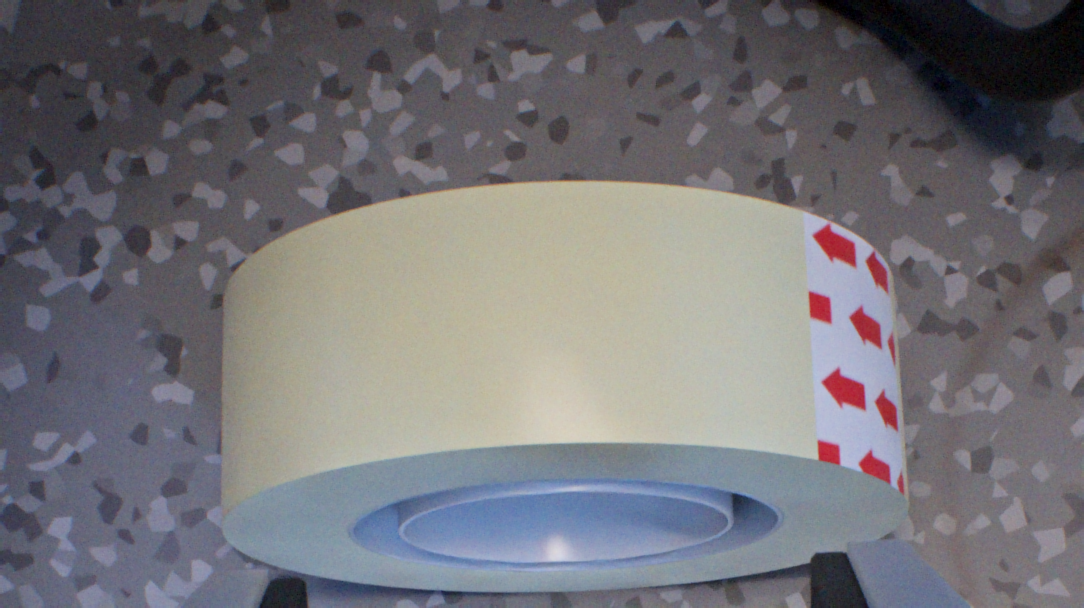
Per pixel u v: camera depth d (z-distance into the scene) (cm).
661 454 13.5
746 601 18.5
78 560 18.8
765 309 13.8
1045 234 19.0
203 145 19.5
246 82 19.6
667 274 13.5
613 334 13.3
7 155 19.6
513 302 13.3
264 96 19.6
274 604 9.9
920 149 19.2
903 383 18.8
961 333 18.8
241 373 14.6
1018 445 18.6
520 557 17.0
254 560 18.8
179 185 19.5
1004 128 19.2
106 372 19.1
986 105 19.2
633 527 17.0
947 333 18.8
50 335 19.2
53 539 18.9
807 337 14.0
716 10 19.5
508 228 13.4
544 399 13.2
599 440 13.2
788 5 19.5
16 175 19.6
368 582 17.7
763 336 13.7
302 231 14.1
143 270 19.3
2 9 19.9
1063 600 18.4
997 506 18.5
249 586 10.1
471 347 13.3
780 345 13.8
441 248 13.5
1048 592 18.4
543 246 13.4
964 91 19.3
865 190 19.1
